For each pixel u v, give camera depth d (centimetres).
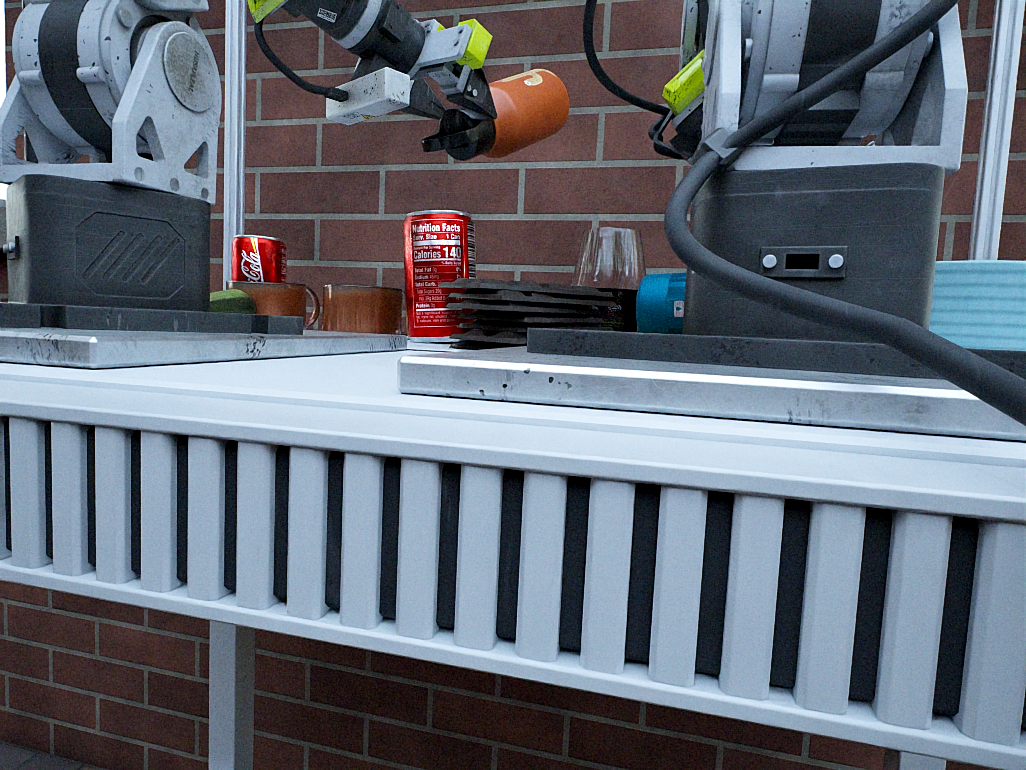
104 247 29.7
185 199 31.9
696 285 23.1
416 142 98.1
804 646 10.9
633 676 11.6
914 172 20.0
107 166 29.3
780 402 14.6
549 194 93.5
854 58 21.1
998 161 65.7
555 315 50.9
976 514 9.9
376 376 22.0
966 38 79.0
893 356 18.3
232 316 29.1
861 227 20.6
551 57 92.0
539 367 16.0
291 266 105.1
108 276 30.0
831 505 10.5
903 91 22.8
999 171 65.5
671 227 18.4
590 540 11.7
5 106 31.0
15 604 125.7
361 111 55.0
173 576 14.3
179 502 14.2
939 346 12.5
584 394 15.7
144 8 30.9
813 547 10.7
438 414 15.4
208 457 13.6
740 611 11.0
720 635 11.4
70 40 29.5
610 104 90.4
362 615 12.9
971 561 10.3
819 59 22.3
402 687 105.2
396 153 99.1
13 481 15.1
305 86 52.2
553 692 98.6
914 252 20.2
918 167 20.0
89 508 14.9
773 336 21.8
